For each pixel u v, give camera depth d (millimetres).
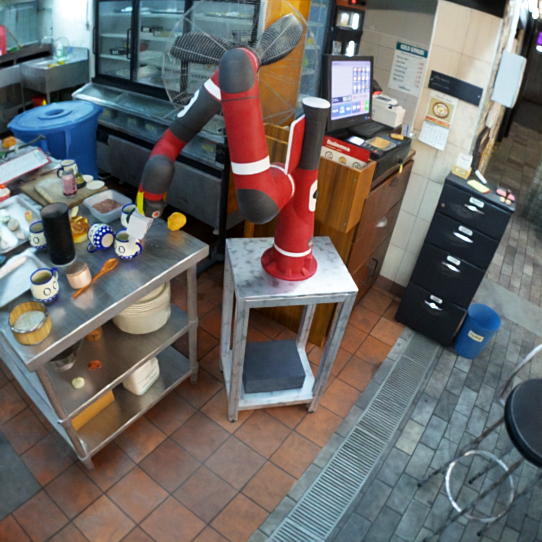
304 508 1534
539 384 1145
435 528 1453
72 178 1589
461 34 1678
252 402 1796
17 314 1079
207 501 1520
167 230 1559
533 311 2725
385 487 1629
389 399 2038
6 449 1515
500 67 1726
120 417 1639
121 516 1401
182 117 1212
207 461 1675
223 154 2276
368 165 1577
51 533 1264
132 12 2731
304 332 2005
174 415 1843
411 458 1755
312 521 1486
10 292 1190
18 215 1548
